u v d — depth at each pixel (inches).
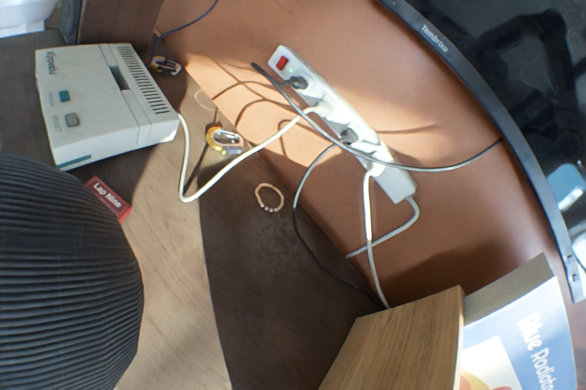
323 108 12.87
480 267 13.40
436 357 7.47
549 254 10.01
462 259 14.05
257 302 11.96
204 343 9.17
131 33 14.56
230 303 11.06
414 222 15.23
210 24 17.35
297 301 13.43
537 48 5.64
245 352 9.97
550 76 5.77
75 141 8.05
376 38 11.83
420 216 14.83
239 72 17.96
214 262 11.82
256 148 12.51
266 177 17.88
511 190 10.72
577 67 4.69
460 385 9.00
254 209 15.47
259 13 14.78
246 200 15.48
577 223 6.78
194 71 20.56
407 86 12.16
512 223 11.23
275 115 17.89
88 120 8.92
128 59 12.65
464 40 7.52
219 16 16.55
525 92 6.83
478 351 8.17
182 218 12.05
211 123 17.51
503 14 5.91
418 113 12.46
